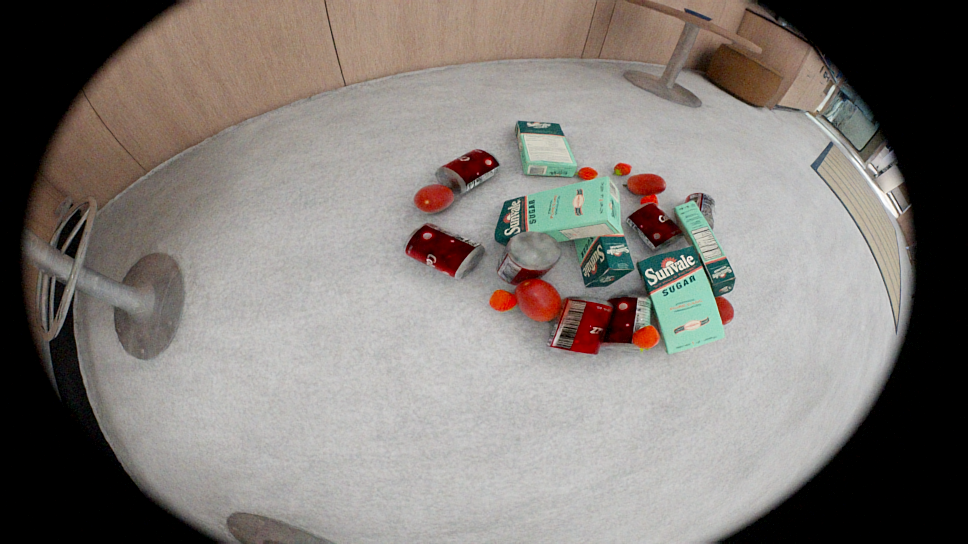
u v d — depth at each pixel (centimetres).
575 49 88.4
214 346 39.5
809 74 60.5
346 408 36.7
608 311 37.4
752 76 77.2
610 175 58.4
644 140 65.8
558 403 37.9
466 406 37.7
